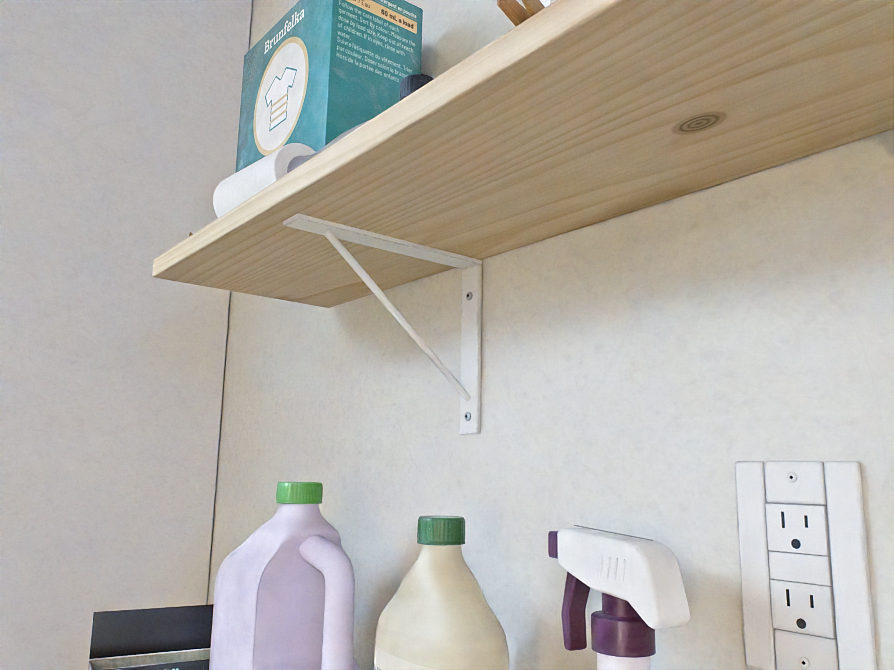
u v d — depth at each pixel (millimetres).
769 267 443
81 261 963
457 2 734
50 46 974
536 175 465
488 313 636
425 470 675
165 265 700
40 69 963
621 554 396
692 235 487
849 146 415
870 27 308
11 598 865
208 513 1023
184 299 1042
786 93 361
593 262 551
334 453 803
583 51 329
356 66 654
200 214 1073
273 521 626
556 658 529
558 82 355
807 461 406
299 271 698
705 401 464
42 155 950
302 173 496
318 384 850
